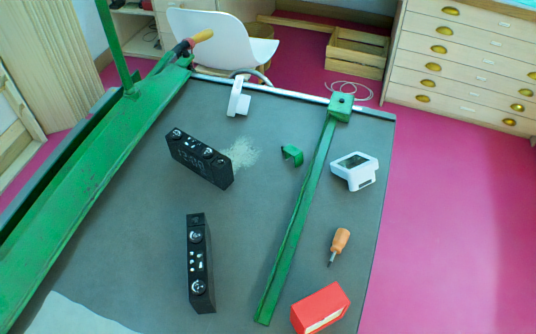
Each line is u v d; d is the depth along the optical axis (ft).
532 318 4.315
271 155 2.938
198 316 2.078
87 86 7.118
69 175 2.397
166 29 7.634
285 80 7.922
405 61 6.341
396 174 6.146
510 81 5.762
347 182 2.748
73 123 6.993
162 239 2.434
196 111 3.307
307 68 8.225
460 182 5.998
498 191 5.839
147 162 2.903
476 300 4.572
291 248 2.354
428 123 7.000
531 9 4.656
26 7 5.102
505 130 6.792
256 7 8.766
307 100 3.356
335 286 1.898
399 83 6.767
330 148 2.982
